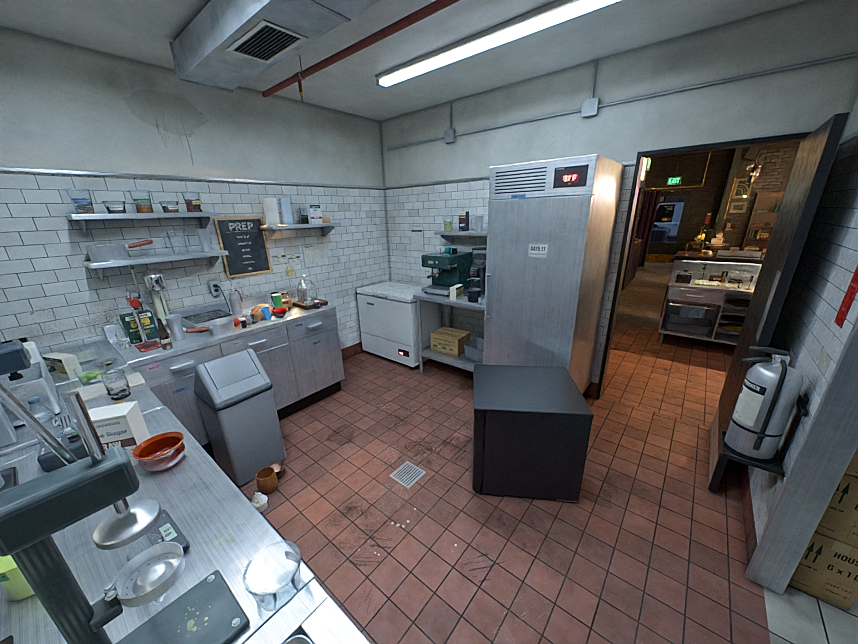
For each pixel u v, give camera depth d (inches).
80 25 70.14
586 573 63.35
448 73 100.15
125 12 66.26
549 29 77.36
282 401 110.16
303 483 86.80
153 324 91.02
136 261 86.25
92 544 33.63
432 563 66.01
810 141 66.76
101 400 60.86
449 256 123.24
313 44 80.83
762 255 158.74
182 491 39.86
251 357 86.90
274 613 27.35
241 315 111.57
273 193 119.43
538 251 88.89
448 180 135.46
